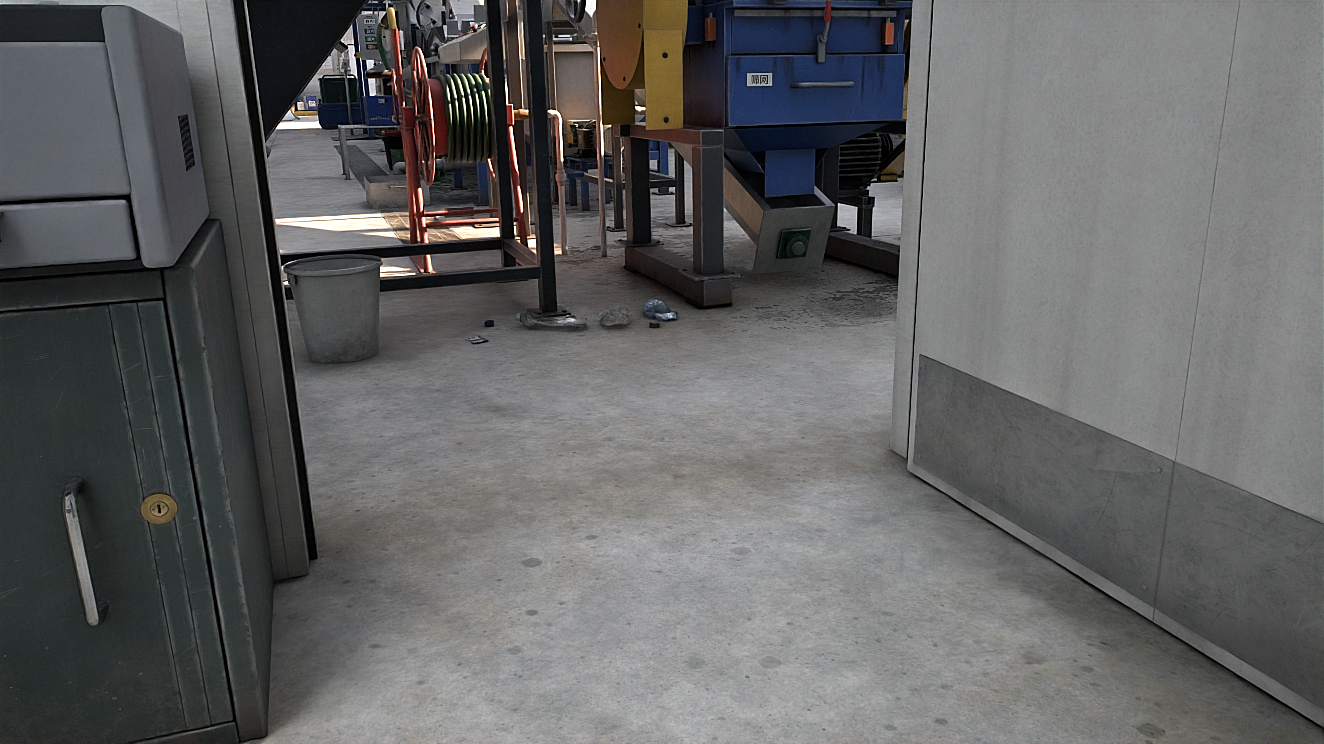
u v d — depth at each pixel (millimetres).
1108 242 1295
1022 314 1470
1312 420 1054
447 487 1803
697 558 1515
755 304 3232
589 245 4488
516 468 1886
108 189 881
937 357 1688
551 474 1854
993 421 1562
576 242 4581
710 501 1720
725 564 1494
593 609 1374
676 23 3077
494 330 2958
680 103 3155
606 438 2036
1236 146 1102
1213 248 1145
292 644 1302
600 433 2066
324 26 2749
